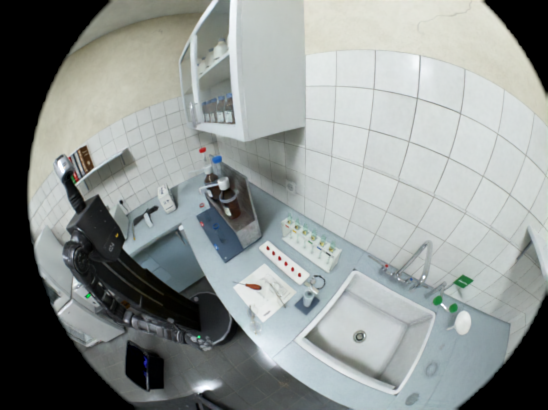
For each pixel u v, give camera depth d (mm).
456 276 374
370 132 482
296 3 283
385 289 550
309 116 628
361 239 734
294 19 334
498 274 177
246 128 464
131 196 947
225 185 649
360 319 615
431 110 295
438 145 327
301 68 495
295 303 543
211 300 1005
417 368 186
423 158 383
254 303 536
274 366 713
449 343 204
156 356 419
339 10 262
